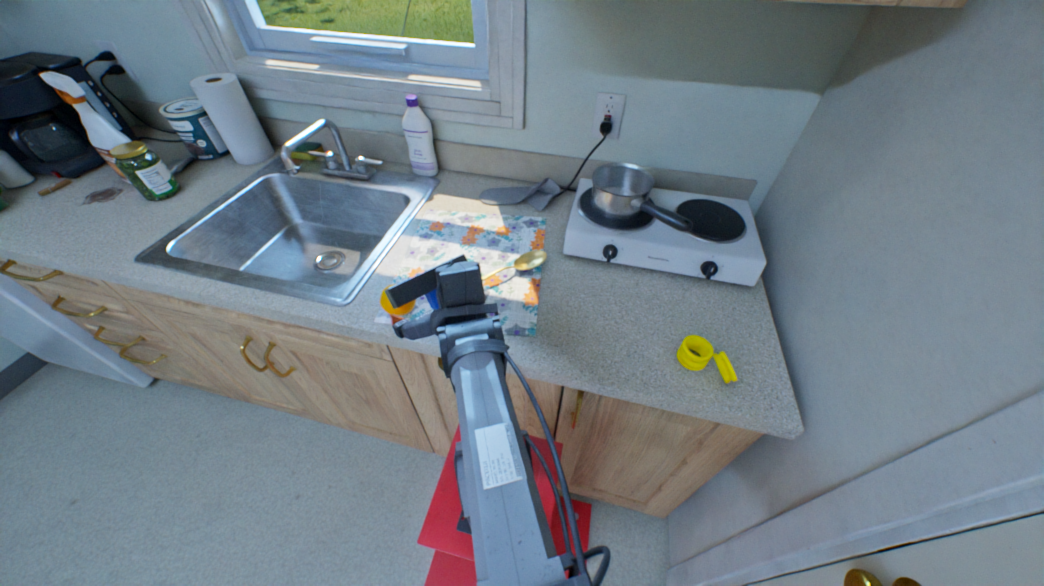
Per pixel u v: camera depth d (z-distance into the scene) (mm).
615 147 1003
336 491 1348
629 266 870
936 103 523
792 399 645
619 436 880
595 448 968
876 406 529
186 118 1101
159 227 959
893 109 600
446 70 1023
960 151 475
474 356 374
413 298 517
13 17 1196
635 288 822
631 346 717
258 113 1218
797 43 763
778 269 860
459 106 1017
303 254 1139
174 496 1337
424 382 938
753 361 696
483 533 231
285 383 1203
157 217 988
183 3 1011
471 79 1012
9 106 975
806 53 770
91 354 1393
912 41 588
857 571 445
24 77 981
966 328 428
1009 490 357
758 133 895
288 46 1107
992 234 419
